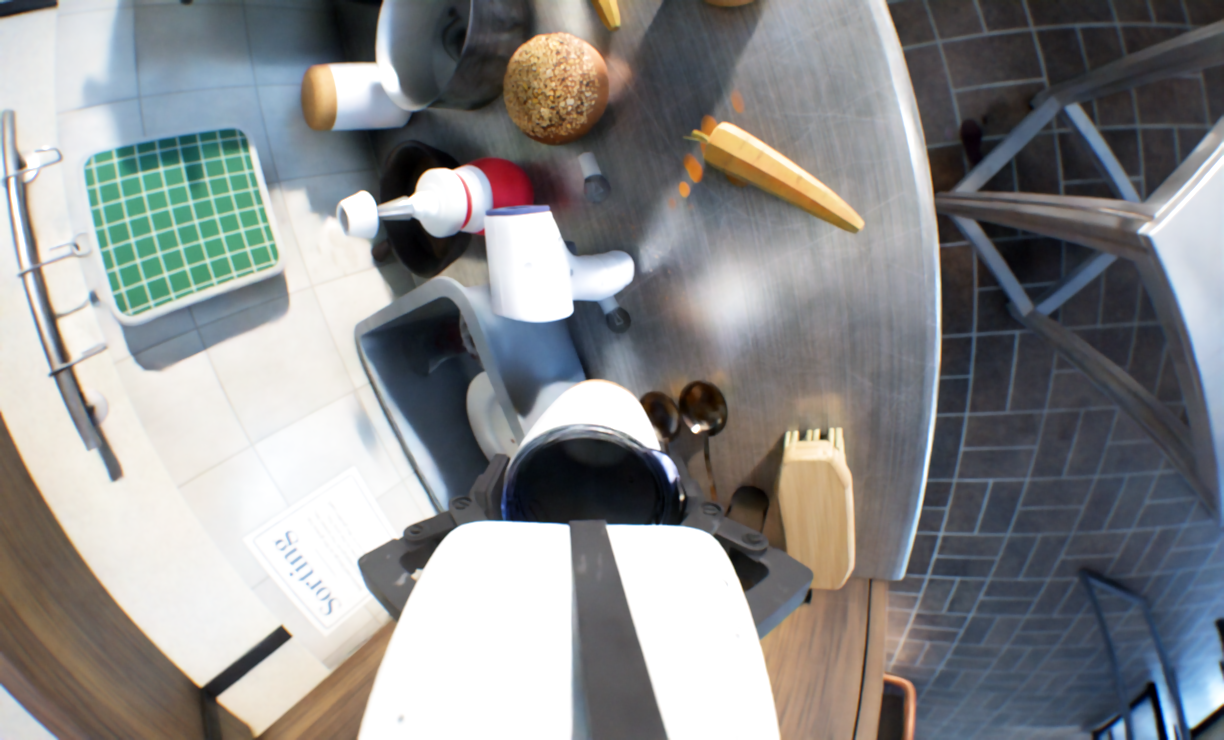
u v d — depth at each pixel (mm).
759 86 204
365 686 334
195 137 233
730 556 134
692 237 281
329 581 384
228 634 278
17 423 133
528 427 315
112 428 218
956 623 1043
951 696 1150
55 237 161
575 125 251
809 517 270
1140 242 120
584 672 59
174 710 162
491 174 290
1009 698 929
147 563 226
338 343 430
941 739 1270
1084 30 268
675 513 159
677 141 253
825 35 165
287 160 363
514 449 515
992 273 614
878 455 261
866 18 146
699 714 55
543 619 79
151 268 217
